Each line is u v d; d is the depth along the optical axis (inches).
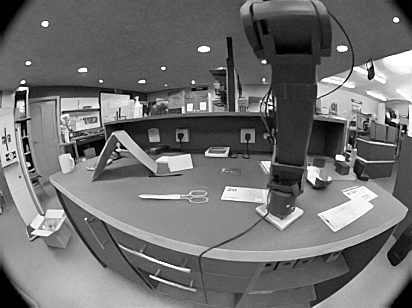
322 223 8.50
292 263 14.86
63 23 15.70
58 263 16.07
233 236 9.18
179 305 19.12
